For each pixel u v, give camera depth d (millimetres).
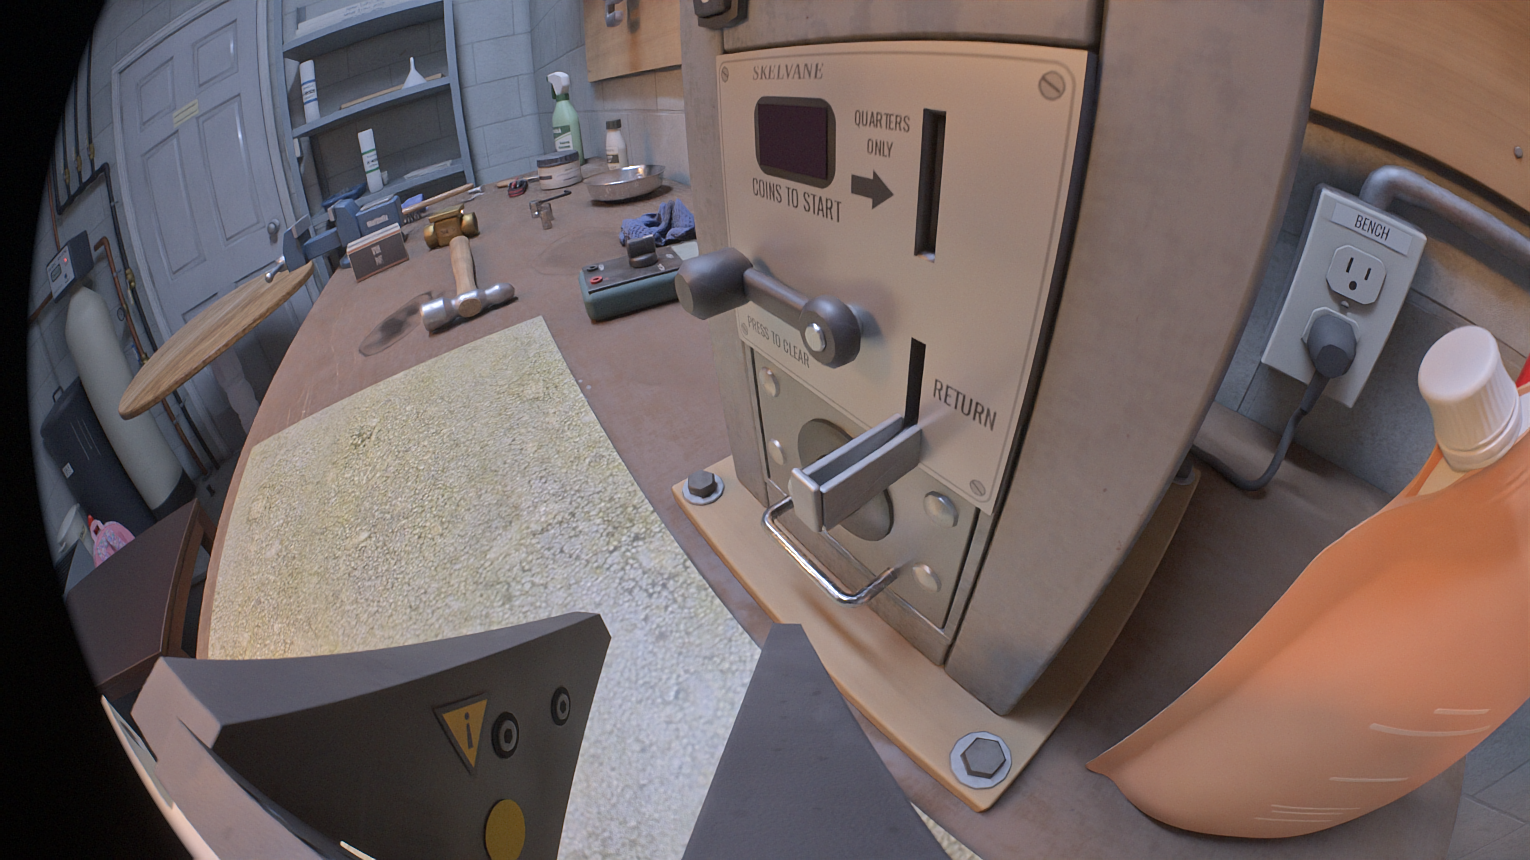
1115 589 183
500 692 52
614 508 225
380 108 1215
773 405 171
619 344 362
